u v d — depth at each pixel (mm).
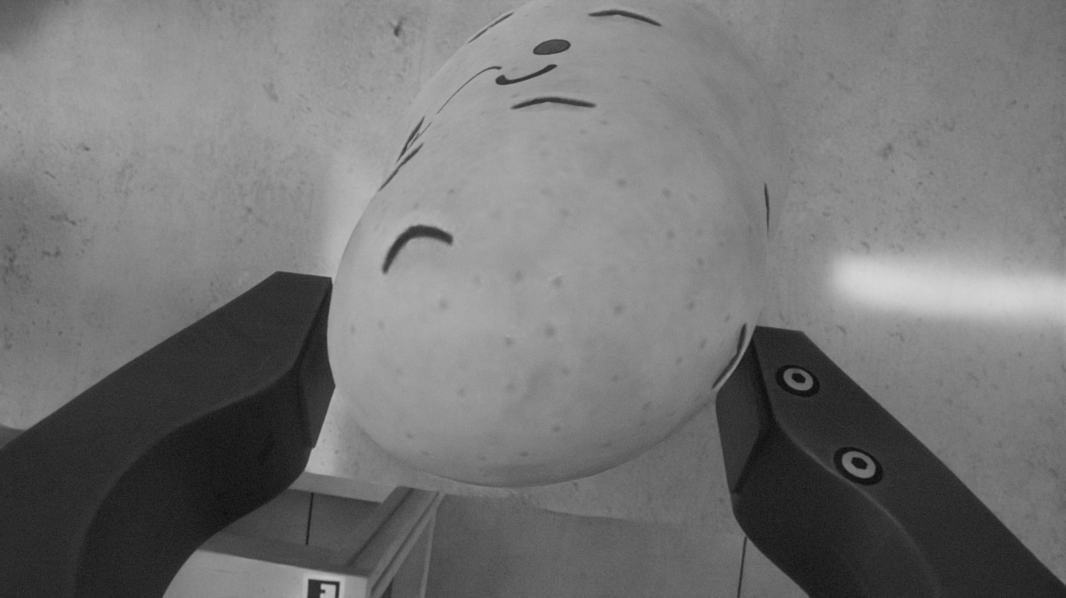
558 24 118
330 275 286
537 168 87
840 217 279
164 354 99
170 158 289
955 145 278
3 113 292
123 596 87
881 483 95
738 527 279
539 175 87
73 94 291
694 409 101
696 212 90
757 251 99
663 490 281
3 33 293
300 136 287
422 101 132
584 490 282
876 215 279
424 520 876
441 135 99
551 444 90
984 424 276
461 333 84
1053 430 275
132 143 290
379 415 93
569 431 90
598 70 103
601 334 85
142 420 90
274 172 288
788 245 280
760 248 100
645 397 90
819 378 110
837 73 280
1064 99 277
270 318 107
